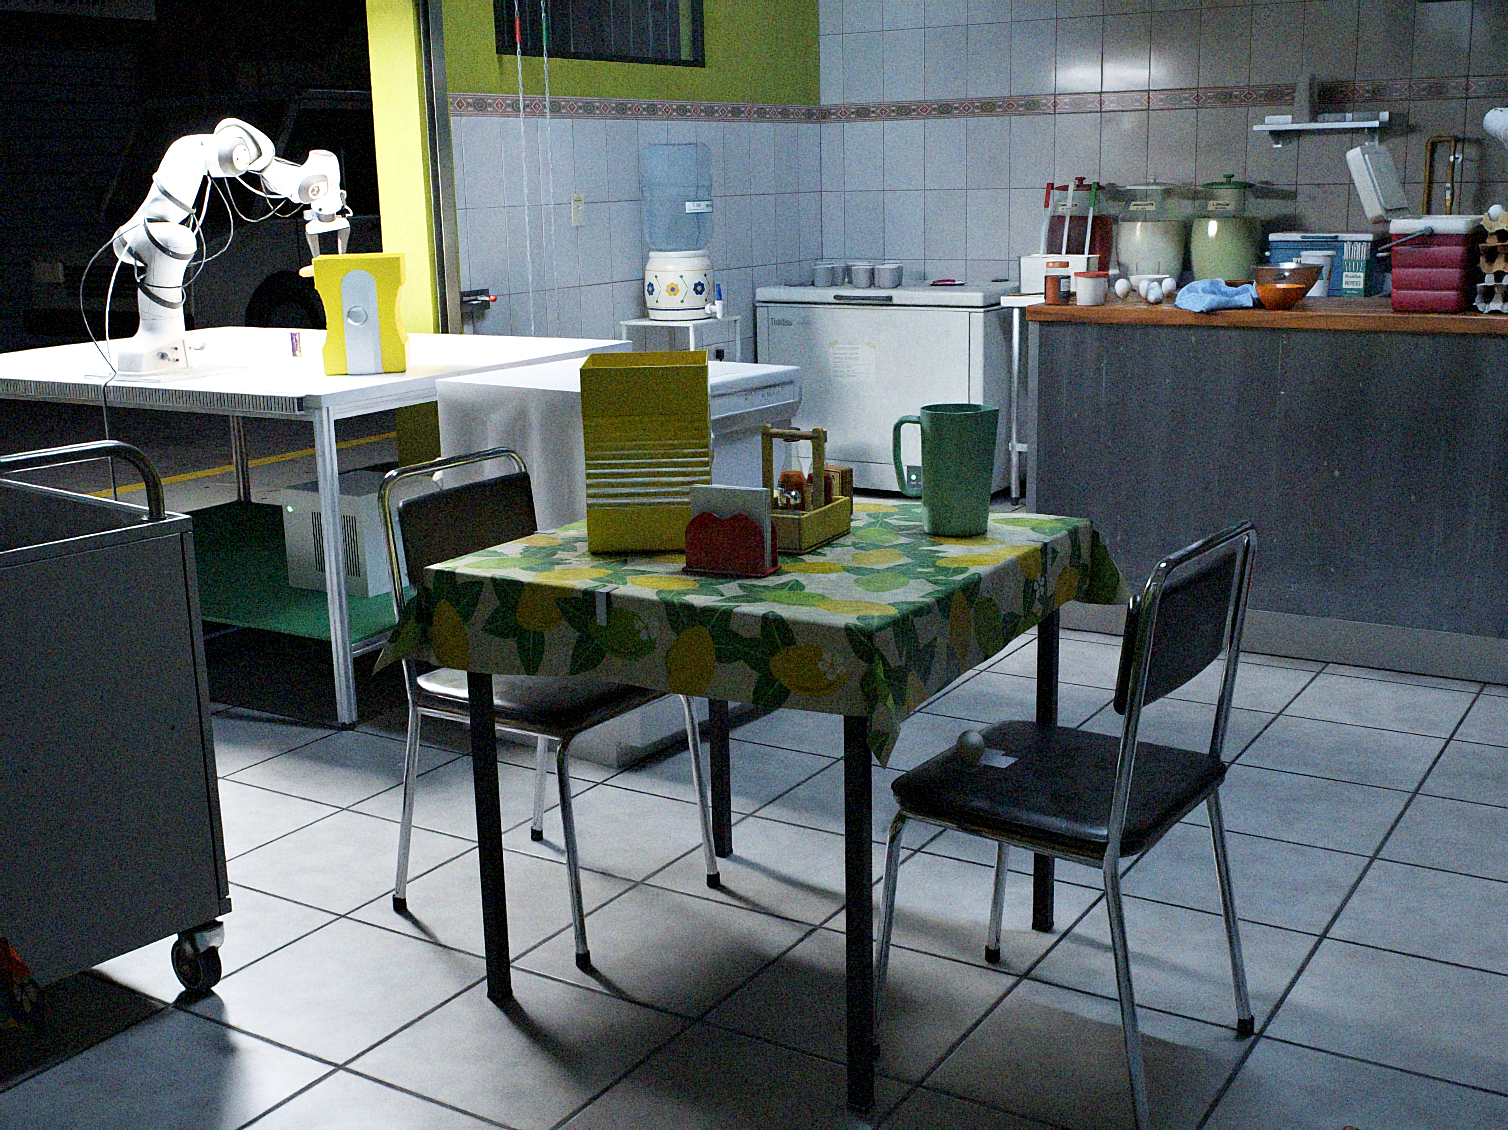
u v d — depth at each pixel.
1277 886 3.174
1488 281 4.205
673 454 2.676
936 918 3.078
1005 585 2.574
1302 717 4.129
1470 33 6.046
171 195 4.396
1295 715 4.145
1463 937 2.946
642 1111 2.467
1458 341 4.221
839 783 3.767
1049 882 2.992
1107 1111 2.436
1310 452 4.476
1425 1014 2.685
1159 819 2.343
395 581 3.008
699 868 3.326
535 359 4.682
